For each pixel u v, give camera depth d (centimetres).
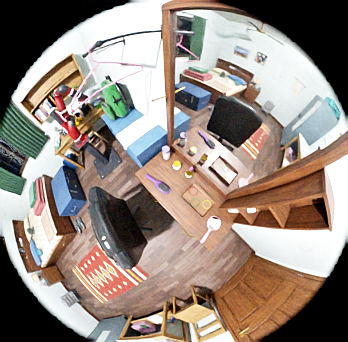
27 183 70.1
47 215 84.8
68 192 107.9
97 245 121.6
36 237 65.9
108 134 182.5
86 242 121.2
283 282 32.7
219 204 76.2
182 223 72.1
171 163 85.4
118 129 79.4
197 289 105.0
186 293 102.6
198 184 80.6
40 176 101.0
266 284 50.3
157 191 78.6
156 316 68.1
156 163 85.2
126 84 62.4
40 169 96.0
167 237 132.4
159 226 136.7
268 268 68.8
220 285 105.3
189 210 74.9
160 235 133.0
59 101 46.7
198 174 83.0
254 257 107.3
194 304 65.5
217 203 76.5
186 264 120.2
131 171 159.2
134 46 23.7
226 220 72.6
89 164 162.6
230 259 120.3
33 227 70.0
